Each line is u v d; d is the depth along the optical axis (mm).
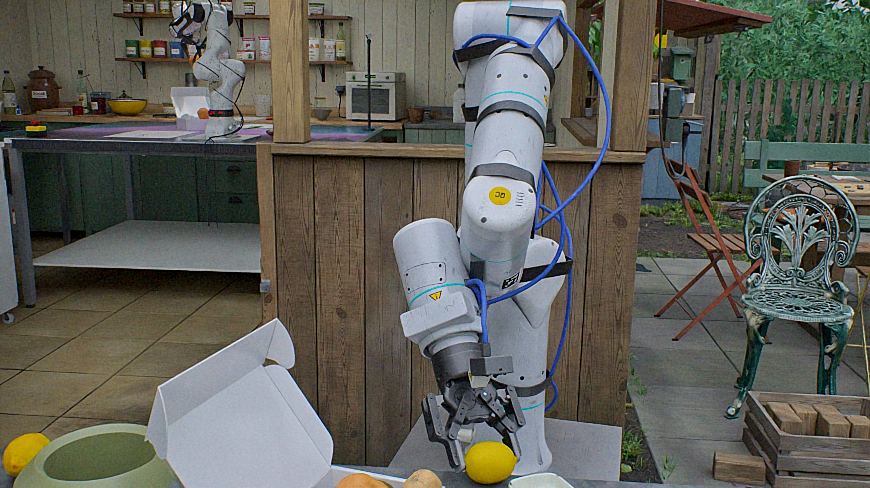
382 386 2401
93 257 4242
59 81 5921
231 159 5333
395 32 5620
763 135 7747
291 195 2297
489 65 1206
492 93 1159
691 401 3084
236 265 4121
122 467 931
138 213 5478
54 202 5518
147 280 4674
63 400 3003
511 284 1177
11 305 3839
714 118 7753
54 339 3657
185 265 4105
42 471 824
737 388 3218
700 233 4048
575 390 2349
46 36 5856
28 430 2757
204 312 4089
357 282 2335
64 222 5376
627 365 2316
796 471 2449
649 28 2091
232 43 5742
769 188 3111
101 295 4358
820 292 3049
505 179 1054
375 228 2295
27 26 5829
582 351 2320
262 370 930
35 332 3747
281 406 923
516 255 1098
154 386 3148
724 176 7868
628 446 2667
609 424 2362
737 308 4128
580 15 3831
